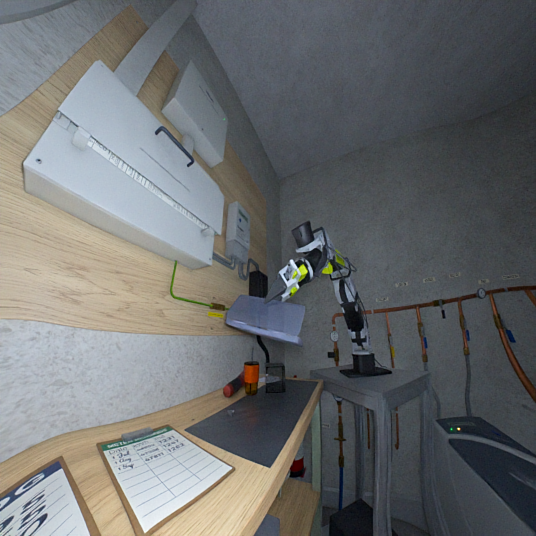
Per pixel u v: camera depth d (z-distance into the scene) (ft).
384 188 4.087
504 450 1.476
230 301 2.397
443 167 3.416
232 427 1.137
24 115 0.660
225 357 2.220
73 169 0.713
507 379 2.029
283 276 1.347
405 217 3.683
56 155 0.629
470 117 3.140
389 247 3.722
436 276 3.093
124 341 1.162
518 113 2.752
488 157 2.833
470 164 3.043
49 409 0.665
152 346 1.363
